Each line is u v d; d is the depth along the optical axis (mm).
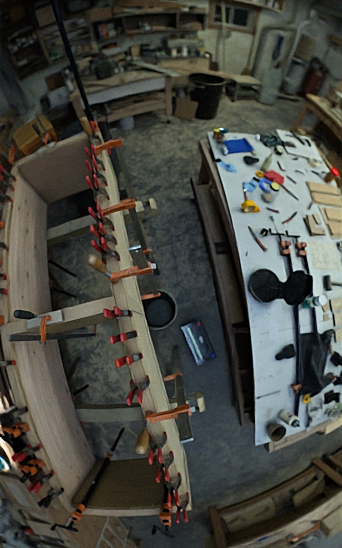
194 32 1583
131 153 2313
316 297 958
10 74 1180
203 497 1347
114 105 2098
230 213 1252
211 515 1150
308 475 1207
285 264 1169
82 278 1923
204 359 1577
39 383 789
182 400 648
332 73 1881
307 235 1218
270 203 1275
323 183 1345
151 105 2099
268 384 1002
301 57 1697
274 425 886
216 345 1766
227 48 1933
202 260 1953
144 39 1618
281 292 1079
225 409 1619
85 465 794
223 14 1151
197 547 1049
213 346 1765
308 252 1188
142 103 2066
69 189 1288
